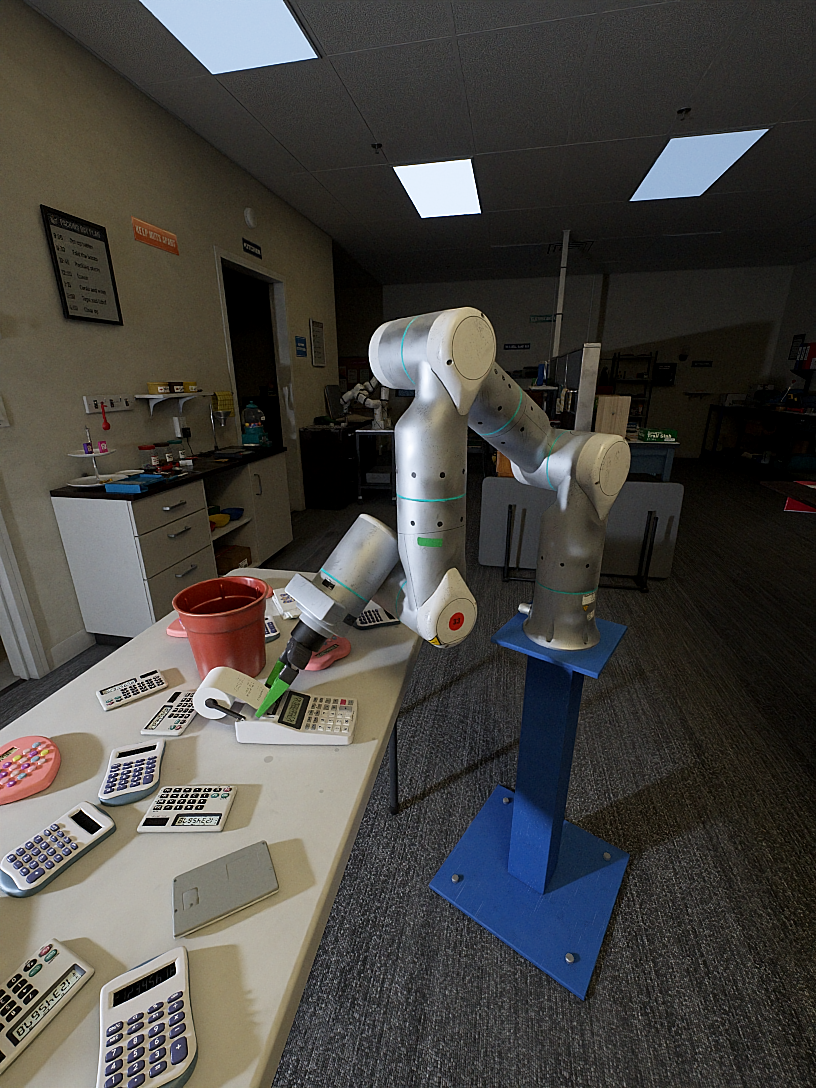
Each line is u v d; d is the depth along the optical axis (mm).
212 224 3101
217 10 1915
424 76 2369
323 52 2183
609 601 2784
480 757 1652
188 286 2914
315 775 661
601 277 7047
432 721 1827
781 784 1529
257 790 638
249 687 748
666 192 3876
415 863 1293
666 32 2076
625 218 4542
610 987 1025
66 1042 395
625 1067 906
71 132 2099
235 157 3216
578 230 4906
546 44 2147
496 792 1497
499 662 2200
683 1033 952
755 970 1051
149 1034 390
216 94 2500
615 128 2884
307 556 3535
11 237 1881
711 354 7067
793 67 2318
